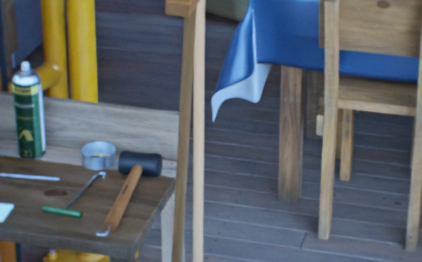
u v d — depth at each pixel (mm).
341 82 4028
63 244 2619
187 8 2296
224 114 4887
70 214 2685
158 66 5319
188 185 4363
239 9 5618
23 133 2901
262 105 4962
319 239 4033
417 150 3829
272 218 4155
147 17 5847
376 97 3922
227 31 5690
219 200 4266
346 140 4323
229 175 4428
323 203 3984
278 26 3909
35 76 2856
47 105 2952
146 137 2917
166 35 5641
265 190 4329
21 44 5268
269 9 3886
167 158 2926
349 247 3988
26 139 2906
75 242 2608
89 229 2642
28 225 2657
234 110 4920
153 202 2747
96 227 2650
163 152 2922
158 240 4028
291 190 4237
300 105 4090
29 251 3968
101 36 5630
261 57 3979
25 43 5308
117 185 2818
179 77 5213
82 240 2603
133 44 5545
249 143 4658
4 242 3318
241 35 3886
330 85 3800
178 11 2302
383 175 4429
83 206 2731
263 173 4442
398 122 4820
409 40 3707
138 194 2780
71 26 3531
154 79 5194
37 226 2654
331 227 4102
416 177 3864
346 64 3891
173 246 2662
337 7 3667
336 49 3744
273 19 3902
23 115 2879
